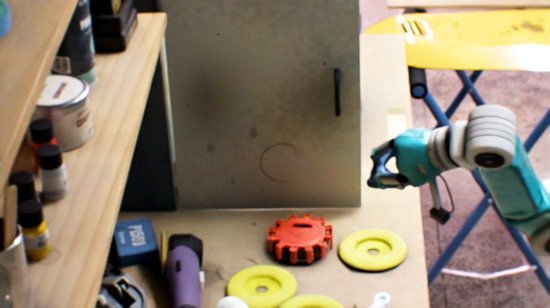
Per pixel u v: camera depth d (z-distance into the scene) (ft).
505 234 12.326
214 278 7.009
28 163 5.505
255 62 7.038
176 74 7.092
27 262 4.893
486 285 11.666
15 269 4.460
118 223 7.332
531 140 9.870
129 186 7.487
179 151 7.349
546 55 9.766
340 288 6.892
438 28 10.085
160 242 7.312
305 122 7.223
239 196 7.494
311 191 7.459
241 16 6.896
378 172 6.072
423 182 5.947
